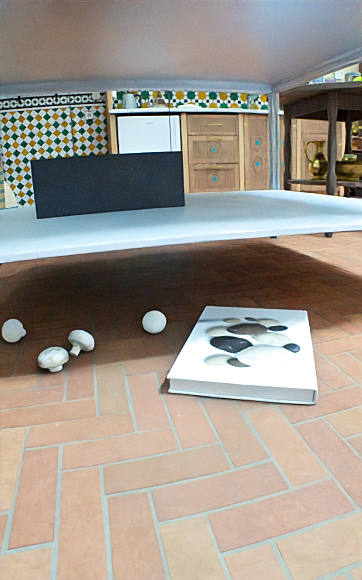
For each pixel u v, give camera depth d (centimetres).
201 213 82.0
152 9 72.9
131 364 64.7
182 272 121.1
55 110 331.9
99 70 118.0
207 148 326.4
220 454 42.8
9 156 334.2
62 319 86.0
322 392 54.0
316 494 35.9
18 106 321.6
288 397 51.6
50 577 28.1
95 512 34.9
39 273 128.2
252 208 89.3
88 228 67.7
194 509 35.1
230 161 335.6
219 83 143.4
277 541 31.0
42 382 59.3
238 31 87.7
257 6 72.7
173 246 162.4
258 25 83.6
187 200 119.2
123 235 57.8
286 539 31.1
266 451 43.0
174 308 90.3
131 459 42.6
